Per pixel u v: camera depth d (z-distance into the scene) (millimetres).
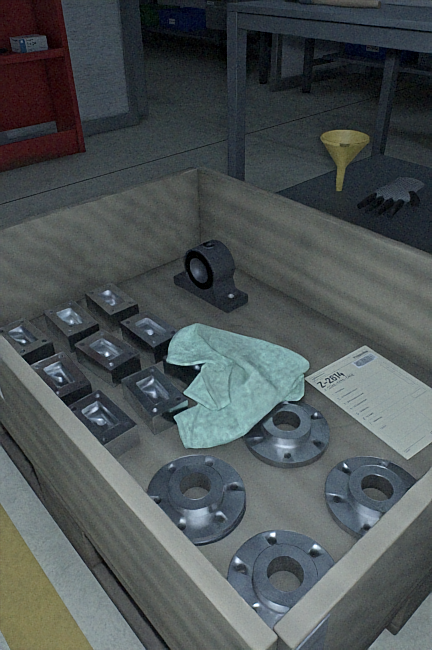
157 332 941
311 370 891
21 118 2243
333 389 851
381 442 762
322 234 940
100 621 704
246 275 1148
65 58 2068
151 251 1149
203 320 1014
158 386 823
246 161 2168
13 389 642
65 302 1057
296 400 809
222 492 666
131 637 688
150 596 532
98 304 995
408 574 542
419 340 872
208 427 757
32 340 927
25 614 713
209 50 4401
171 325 1002
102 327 1000
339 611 406
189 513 647
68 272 1031
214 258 1010
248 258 1128
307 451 735
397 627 673
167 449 757
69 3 2189
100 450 506
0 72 2112
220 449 755
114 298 1032
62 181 2015
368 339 958
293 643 365
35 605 722
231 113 1175
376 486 694
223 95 3105
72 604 723
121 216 1056
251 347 851
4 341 648
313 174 2037
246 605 386
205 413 778
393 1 988
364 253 886
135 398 793
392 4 993
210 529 637
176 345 862
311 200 1328
